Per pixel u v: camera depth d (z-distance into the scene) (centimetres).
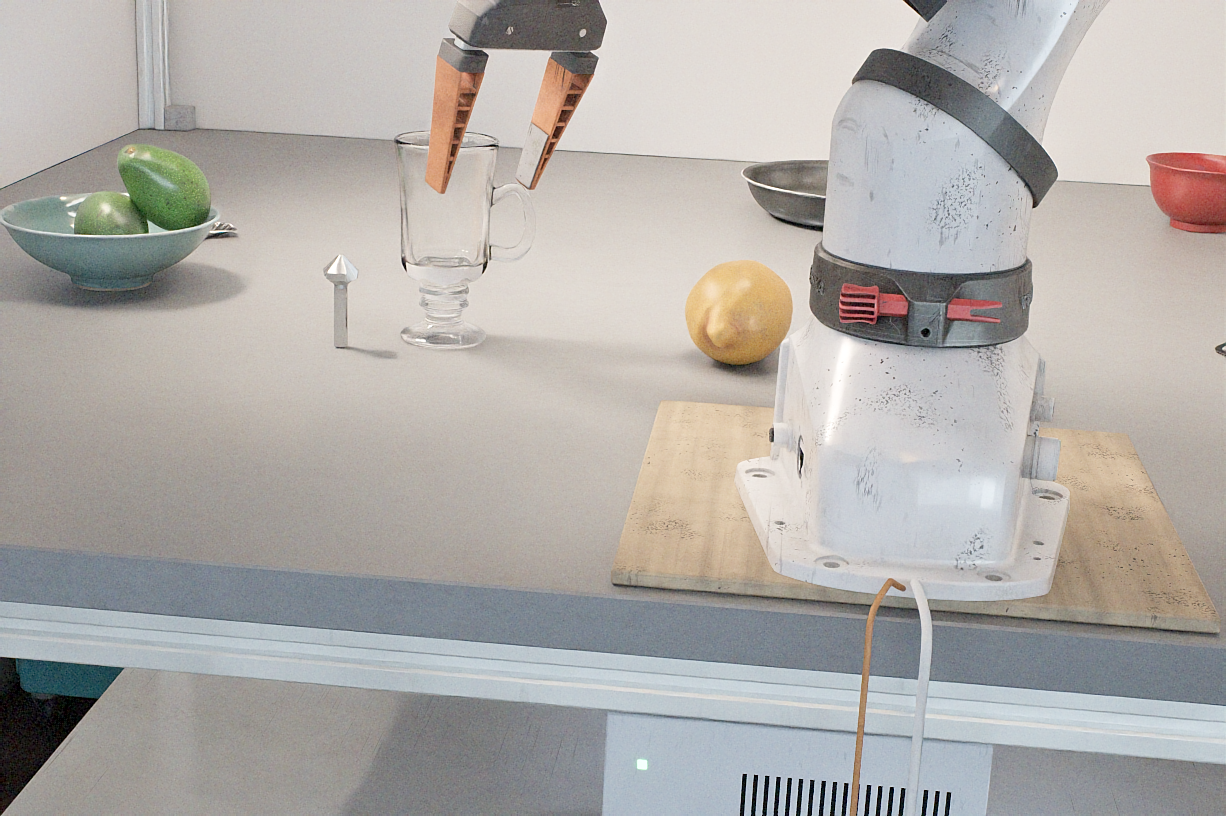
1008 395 97.2
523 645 95.0
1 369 126.0
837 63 212.6
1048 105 98.4
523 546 99.3
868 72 99.8
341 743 210.3
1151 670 91.6
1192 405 129.8
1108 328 149.4
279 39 218.8
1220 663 91.1
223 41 219.6
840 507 94.7
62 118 197.9
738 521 101.8
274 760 205.9
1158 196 188.6
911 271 98.4
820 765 167.0
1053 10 95.8
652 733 167.9
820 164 195.5
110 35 209.7
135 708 216.3
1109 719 94.5
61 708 259.3
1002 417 95.9
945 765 165.6
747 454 112.8
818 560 94.8
